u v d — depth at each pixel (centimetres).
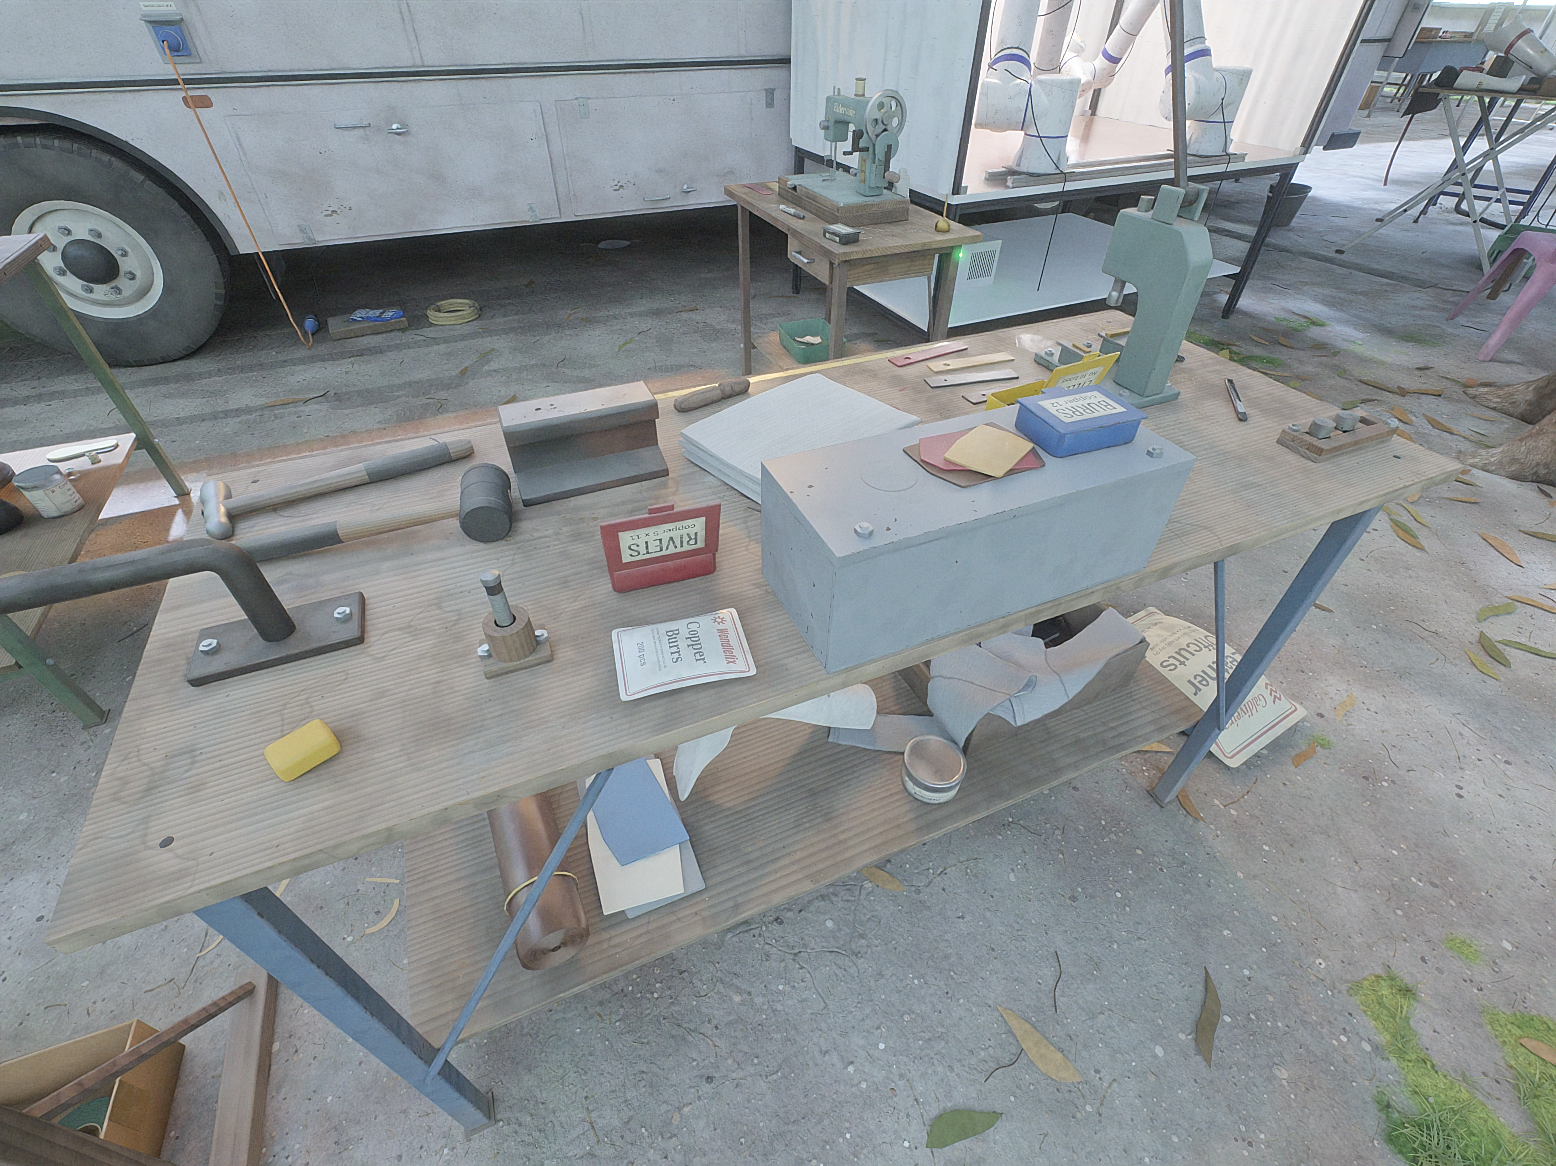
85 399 280.9
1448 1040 111.9
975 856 135.2
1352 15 278.4
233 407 276.0
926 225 206.7
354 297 371.9
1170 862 134.4
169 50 244.8
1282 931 124.7
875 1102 105.5
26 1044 110.9
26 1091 103.3
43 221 267.7
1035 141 251.1
